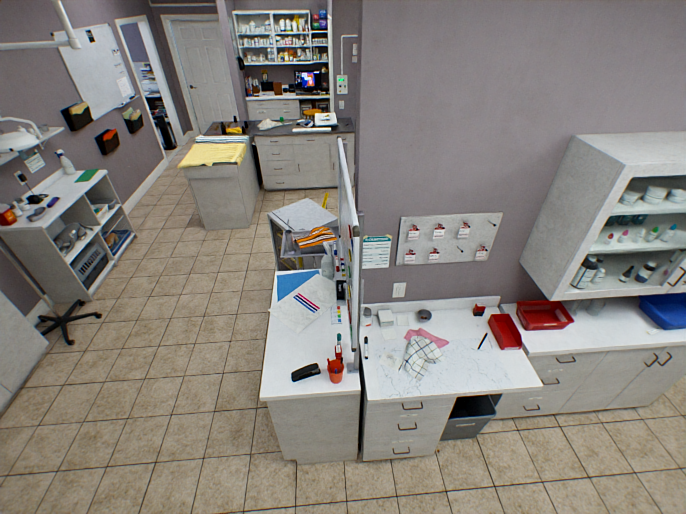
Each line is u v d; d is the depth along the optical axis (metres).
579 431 2.312
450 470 2.129
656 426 2.336
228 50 5.324
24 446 2.255
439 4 1.069
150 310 3.209
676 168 1.174
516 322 1.920
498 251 1.761
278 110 6.203
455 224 1.608
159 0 5.545
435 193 1.507
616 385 2.116
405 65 1.171
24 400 2.509
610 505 1.981
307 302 2.048
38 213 2.885
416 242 1.658
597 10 1.114
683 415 2.396
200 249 3.961
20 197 2.976
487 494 2.028
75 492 2.047
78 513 1.964
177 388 2.578
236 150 3.981
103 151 4.161
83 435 2.309
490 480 2.085
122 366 2.732
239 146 4.091
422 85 1.217
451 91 1.238
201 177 3.803
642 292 1.595
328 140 4.617
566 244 1.450
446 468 2.138
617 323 1.910
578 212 1.372
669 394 2.519
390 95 1.230
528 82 1.240
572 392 2.128
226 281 3.523
